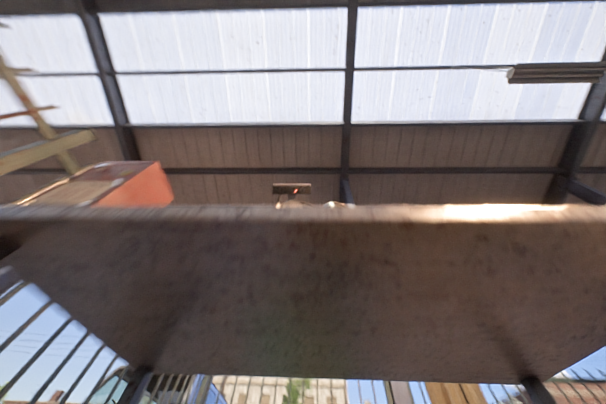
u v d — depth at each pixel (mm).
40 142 725
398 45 4169
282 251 367
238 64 4388
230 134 4862
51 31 4268
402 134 4742
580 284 394
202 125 4620
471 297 426
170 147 5012
